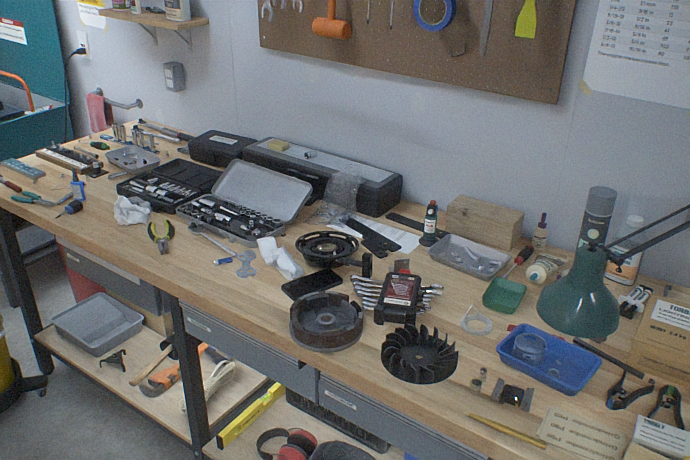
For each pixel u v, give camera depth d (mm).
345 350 1373
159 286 1645
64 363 2409
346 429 2025
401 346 1383
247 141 2254
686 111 1453
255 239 1752
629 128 1542
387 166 2031
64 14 2740
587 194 1673
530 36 1517
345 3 1847
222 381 2202
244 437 2029
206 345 2388
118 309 2563
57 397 2479
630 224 1533
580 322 1110
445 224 1820
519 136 1720
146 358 2356
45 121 2819
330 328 1410
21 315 2936
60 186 2079
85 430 2333
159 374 2238
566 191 1704
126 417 2391
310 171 1977
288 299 1536
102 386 2278
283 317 1474
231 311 1494
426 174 1953
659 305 1406
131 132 2493
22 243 3111
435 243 1726
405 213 1934
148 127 2556
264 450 1984
